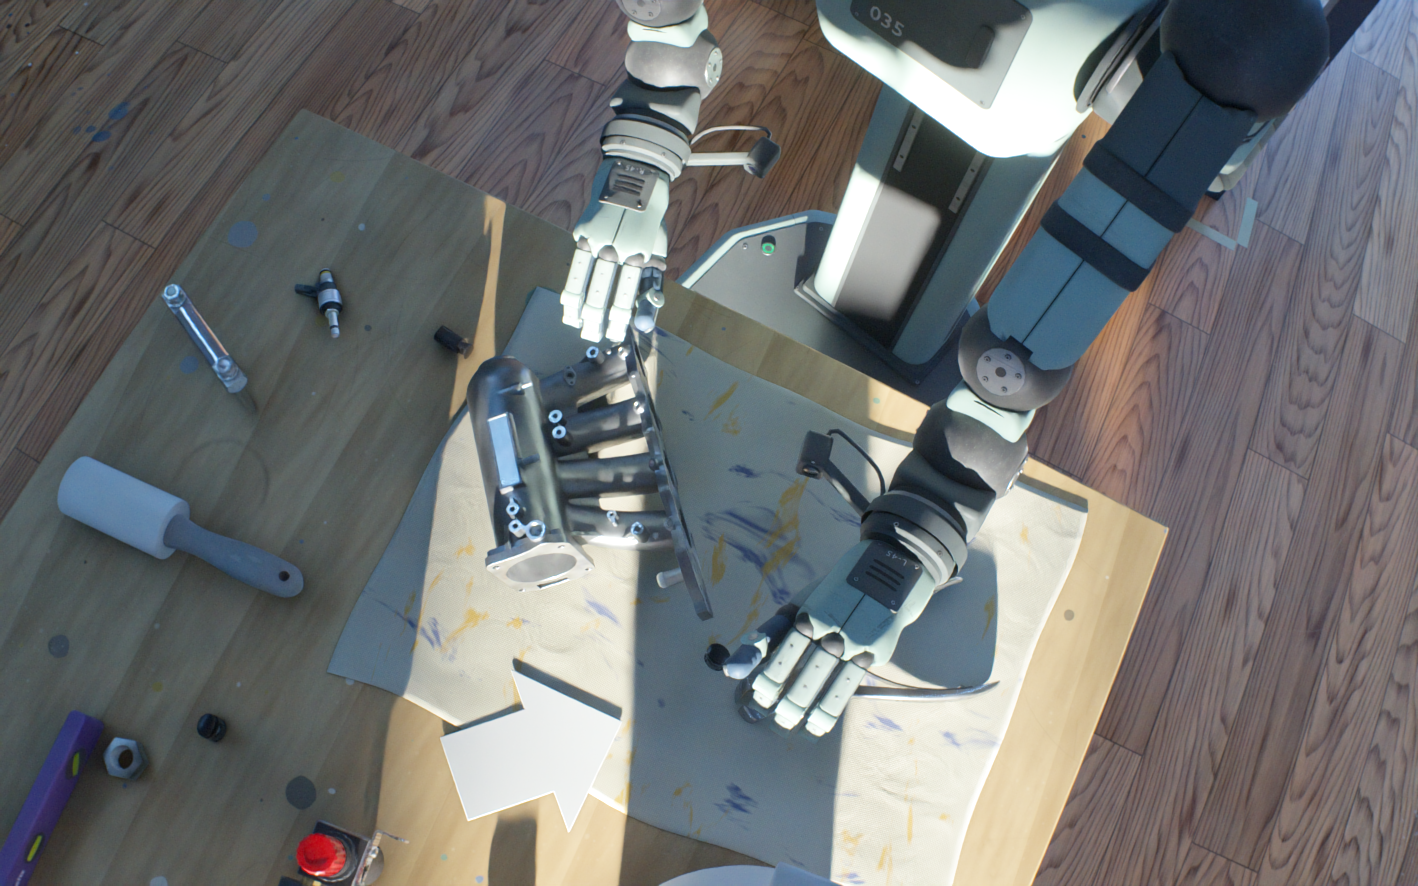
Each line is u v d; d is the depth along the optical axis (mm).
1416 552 2018
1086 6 834
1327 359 2144
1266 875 1786
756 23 2288
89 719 874
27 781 880
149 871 868
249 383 1021
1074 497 1055
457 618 966
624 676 962
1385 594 1982
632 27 847
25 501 963
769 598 996
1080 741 976
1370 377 2140
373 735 926
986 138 996
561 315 1070
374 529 986
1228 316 2153
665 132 852
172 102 2112
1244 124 588
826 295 1768
